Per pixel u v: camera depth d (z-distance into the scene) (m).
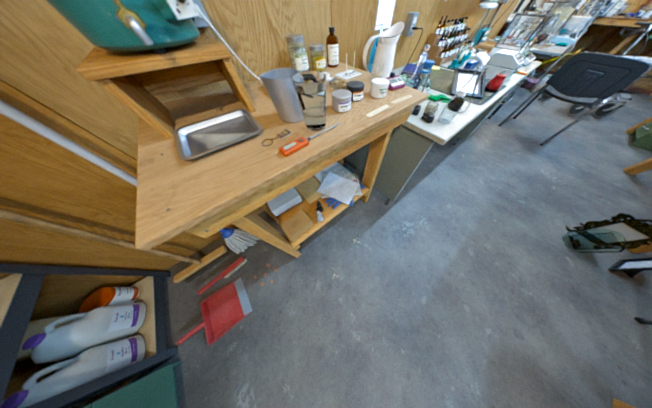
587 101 1.423
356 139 0.468
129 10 0.226
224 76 0.492
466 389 0.682
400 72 1.089
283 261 1.005
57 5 0.230
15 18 0.305
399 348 0.761
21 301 0.479
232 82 0.422
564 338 0.782
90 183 0.517
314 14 0.614
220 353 0.751
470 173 1.483
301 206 0.993
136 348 0.665
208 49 0.327
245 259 0.998
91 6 0.231
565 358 0.739
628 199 1.298
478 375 0.707
